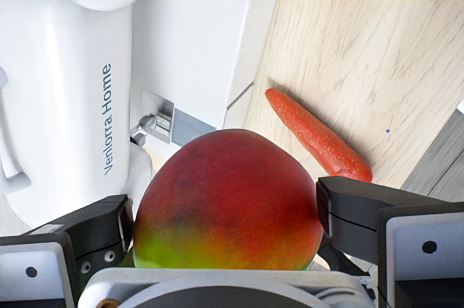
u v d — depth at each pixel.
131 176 0.403
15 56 0.263
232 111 0.480
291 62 0.470
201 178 0.155
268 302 0.061
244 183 0.153
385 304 0.097
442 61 0.382
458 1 0.350
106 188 0.363
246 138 0.170
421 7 0.368
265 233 0.148
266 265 0.147
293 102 0.479
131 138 0.447
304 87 0.477
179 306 0.062
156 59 0.470
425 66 0.392
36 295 0.101
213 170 0.156
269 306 0.060
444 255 0.087
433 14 0.366
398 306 0.089
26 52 0.253
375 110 0.444
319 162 0.476
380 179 0.485
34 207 0.384
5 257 0.099
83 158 0.314
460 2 0.350
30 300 0.101
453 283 0.086
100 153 0.327
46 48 0.245
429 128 0.421
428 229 0.086
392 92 0.423
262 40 0.455
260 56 0.476
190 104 0.477
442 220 0.086
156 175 0.170
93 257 0.148
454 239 0.086
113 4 0.228
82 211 0.155
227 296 0.062
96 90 0.284
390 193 0.132
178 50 0.444
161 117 0.505
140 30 0.460
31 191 0.368
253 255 0.145
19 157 0.343
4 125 0.326
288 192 0.158
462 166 1.168
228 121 0.485
